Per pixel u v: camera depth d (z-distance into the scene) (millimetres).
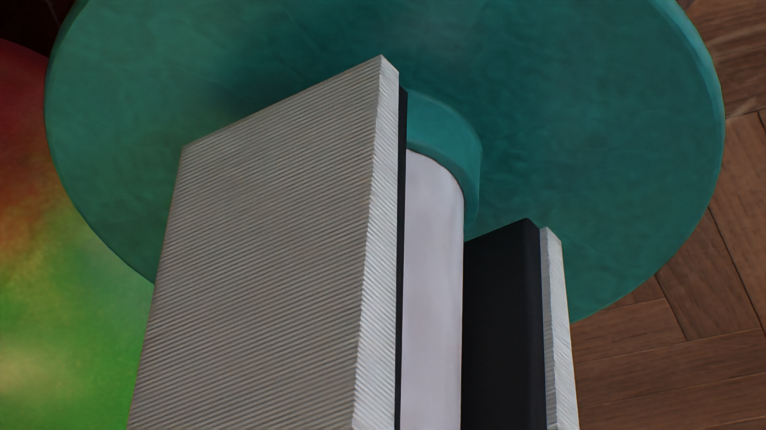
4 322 249
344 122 126
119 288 251
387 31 132
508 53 133
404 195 125
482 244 142
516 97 137
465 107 138
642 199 144
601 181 143
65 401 254
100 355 251
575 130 139
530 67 134
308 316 116
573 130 139
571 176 143
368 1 130
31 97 261
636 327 1751
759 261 1673
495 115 138
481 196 145
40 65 271
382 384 112
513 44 133
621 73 134
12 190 250
